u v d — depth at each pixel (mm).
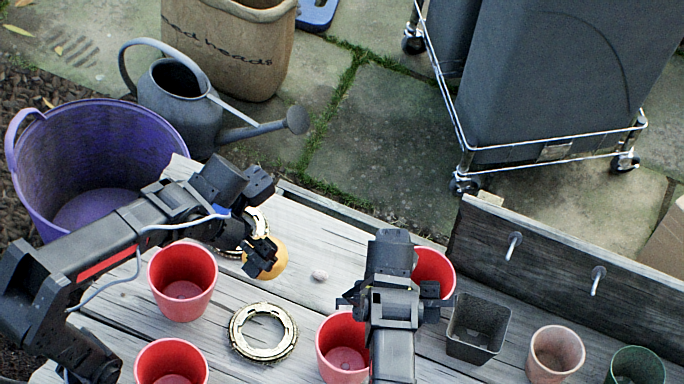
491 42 2587
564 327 1799
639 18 2484
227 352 1786
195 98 2749
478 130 2796
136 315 1791
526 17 2413
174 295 1807
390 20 3232
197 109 2775
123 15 3105
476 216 1757
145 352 1663
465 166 2860
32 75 2976
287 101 3052
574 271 1779
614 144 2972
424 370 1819
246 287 1841
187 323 1797
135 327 1782
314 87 3086
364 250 1905
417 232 2922
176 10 2831
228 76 2948
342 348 1806
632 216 3043
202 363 1673
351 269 1885
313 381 1783
